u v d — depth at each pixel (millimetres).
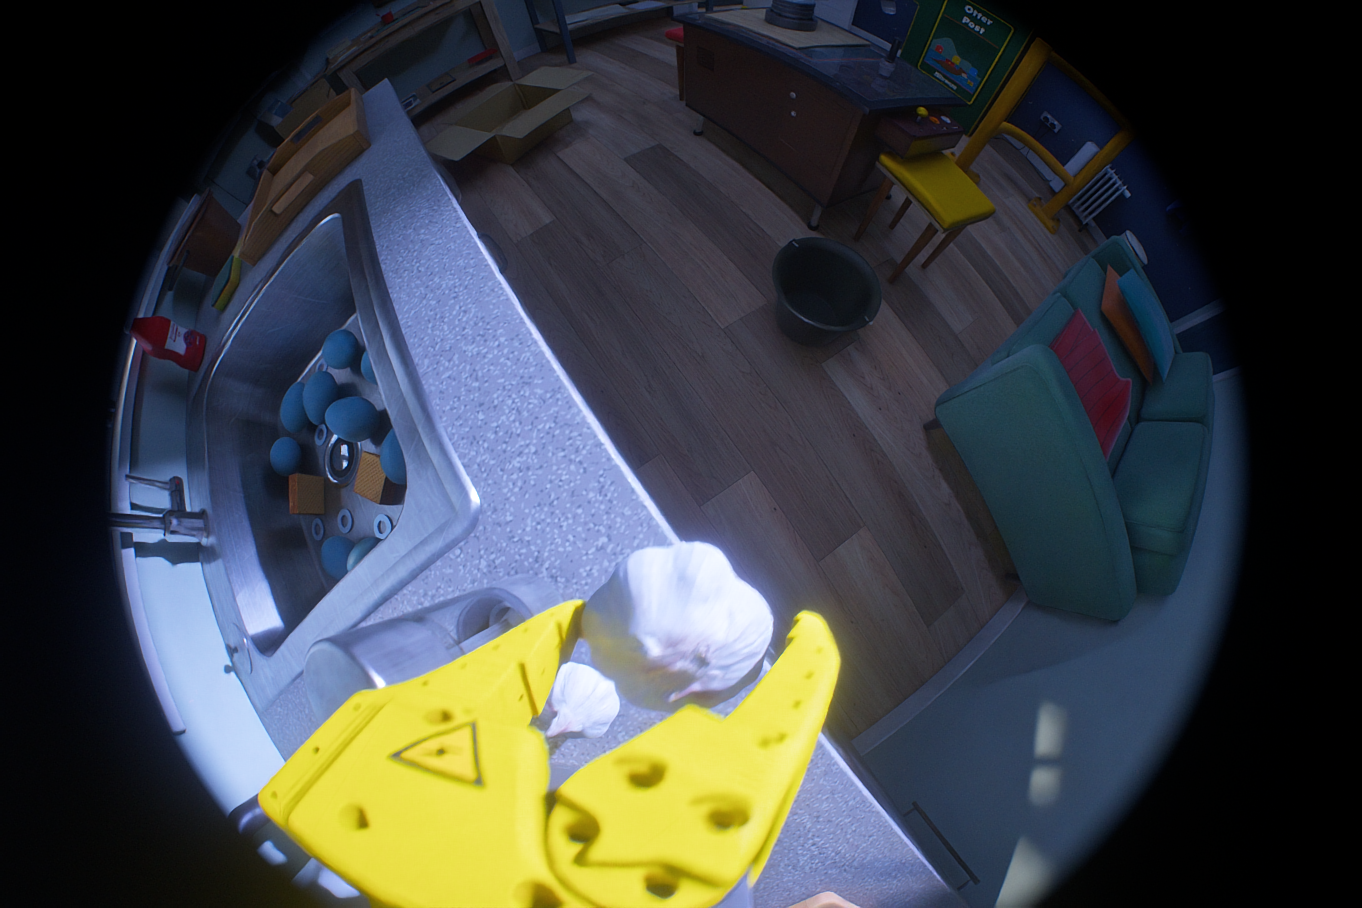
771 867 197
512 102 1289
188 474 257
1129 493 541
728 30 654
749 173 1274
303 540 402
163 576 155
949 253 1217
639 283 1223
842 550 1110
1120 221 927
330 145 244
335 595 230
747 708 59
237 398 337
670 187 1272
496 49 1285
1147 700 264
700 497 1141
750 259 1223
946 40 778
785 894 190
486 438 242
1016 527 843
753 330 1192
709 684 83
